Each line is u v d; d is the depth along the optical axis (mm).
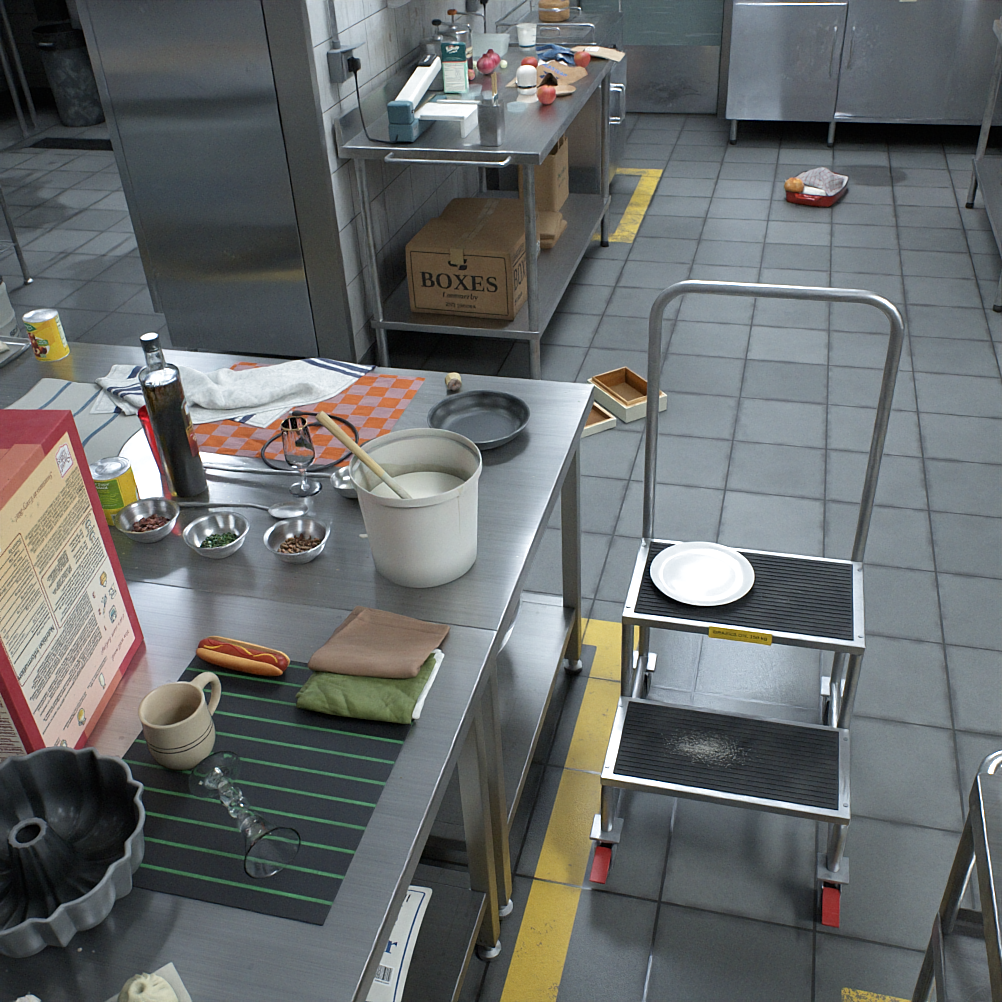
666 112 6870
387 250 4119
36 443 1356
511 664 2409
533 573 3028
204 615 1699
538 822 2314
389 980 1745
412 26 4125
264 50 3312
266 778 1415
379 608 1696
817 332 4208
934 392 3780
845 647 2029
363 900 1258
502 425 2142
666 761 2082
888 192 5498
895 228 5083
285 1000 1159
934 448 3479
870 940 2053
